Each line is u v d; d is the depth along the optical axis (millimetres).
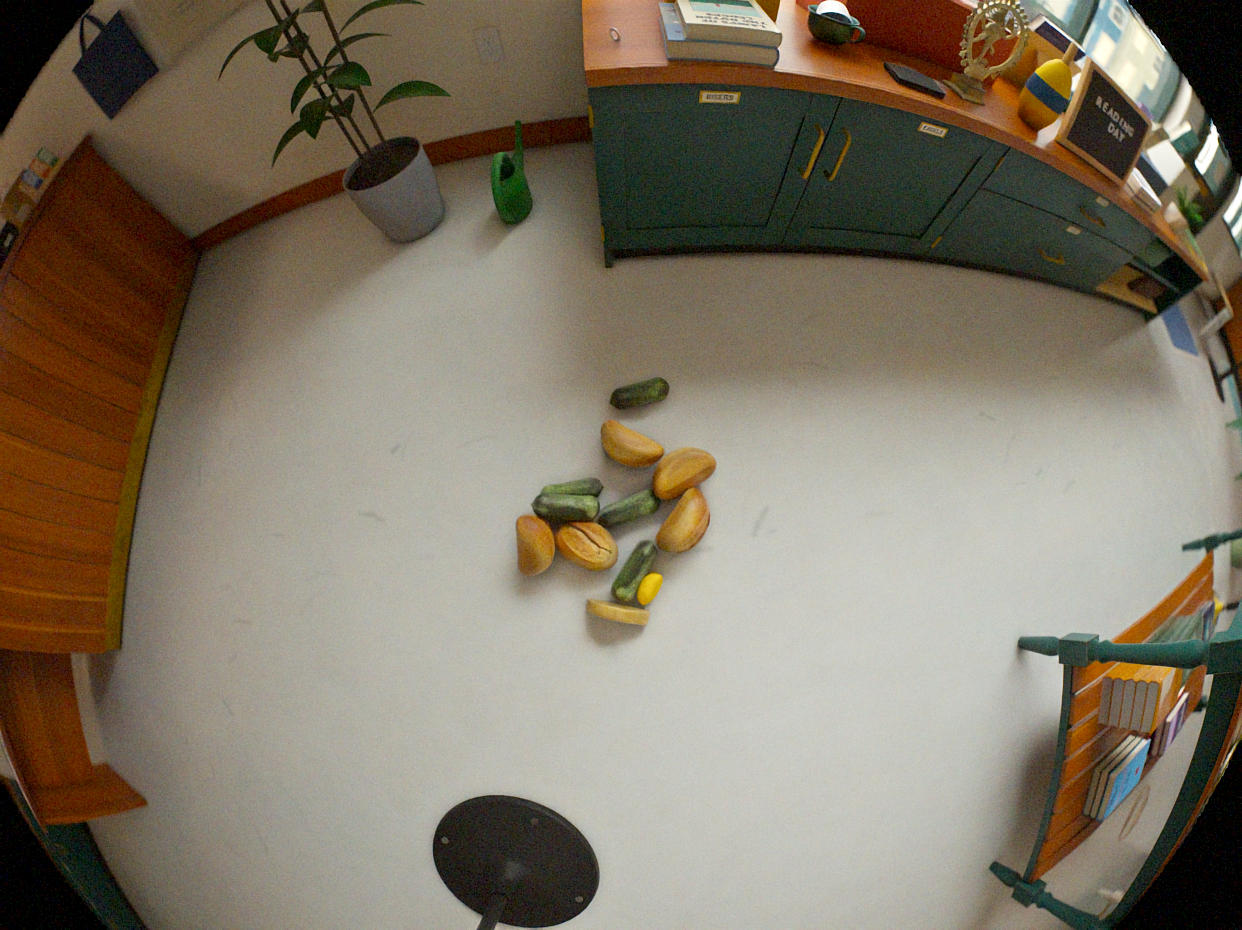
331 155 1064
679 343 953
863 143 609
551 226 1082
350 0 562
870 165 659
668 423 899
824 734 698
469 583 827
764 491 846
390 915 590
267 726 741
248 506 905
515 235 1081
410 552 851
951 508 805
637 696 748
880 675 722
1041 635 692
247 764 706
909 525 803
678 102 561
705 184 750
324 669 784
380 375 980
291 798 685
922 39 476
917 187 690
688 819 668
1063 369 882
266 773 702
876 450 855
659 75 498
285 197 1166
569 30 805
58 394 555
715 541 824
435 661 784
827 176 678
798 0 588
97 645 658
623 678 760
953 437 850
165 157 743
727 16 436
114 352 788
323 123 931
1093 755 411
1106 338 906
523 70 918
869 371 909
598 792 696
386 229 1028
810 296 974
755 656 756
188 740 714
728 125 609
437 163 1205
